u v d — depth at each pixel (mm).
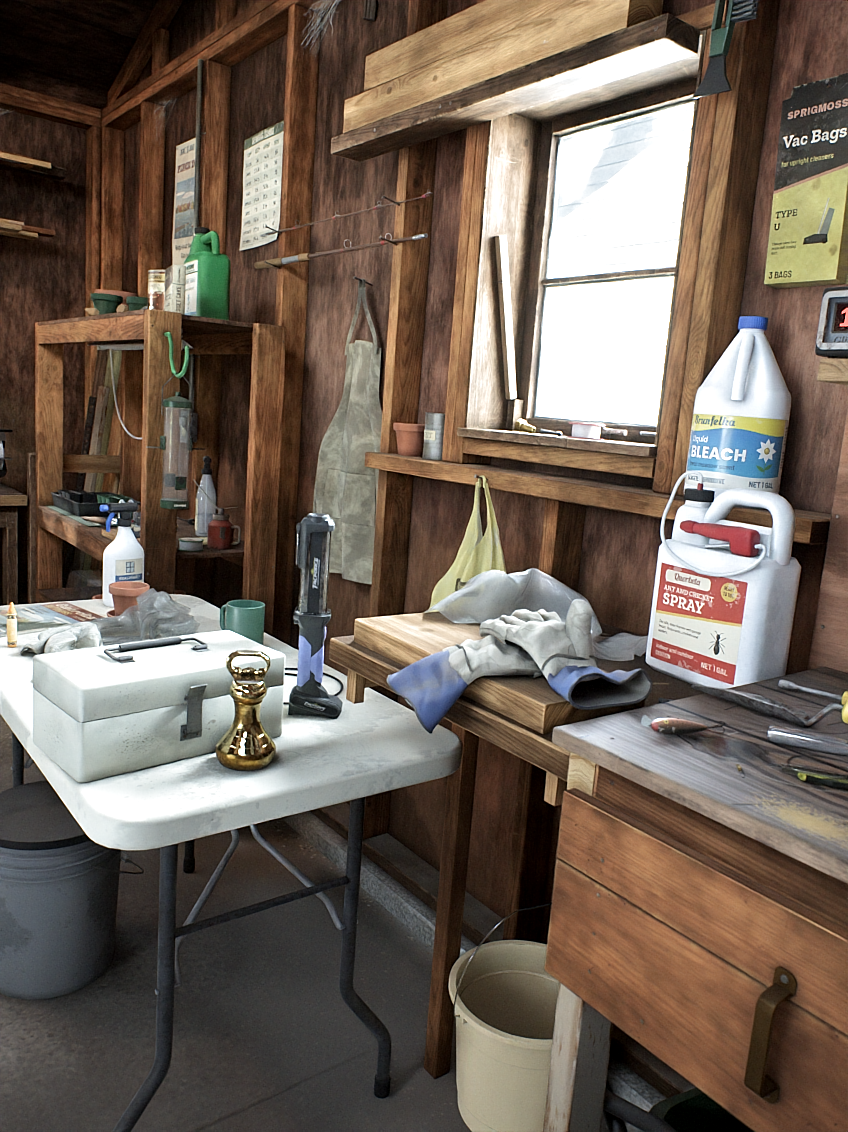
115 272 3959
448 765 1411
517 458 1855
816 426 1424
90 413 3890
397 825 2430
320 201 2603
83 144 3900
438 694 1116
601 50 1512
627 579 1748
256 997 1897
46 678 1255
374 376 2374
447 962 1662
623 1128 1086
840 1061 727
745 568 1220
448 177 2131
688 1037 848
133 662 1296
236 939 2094
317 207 2618
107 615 2022
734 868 822
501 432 1861
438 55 1860
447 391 2032
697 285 1487
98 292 3143
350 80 2448
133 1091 1619
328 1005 1889
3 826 1809
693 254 1490
